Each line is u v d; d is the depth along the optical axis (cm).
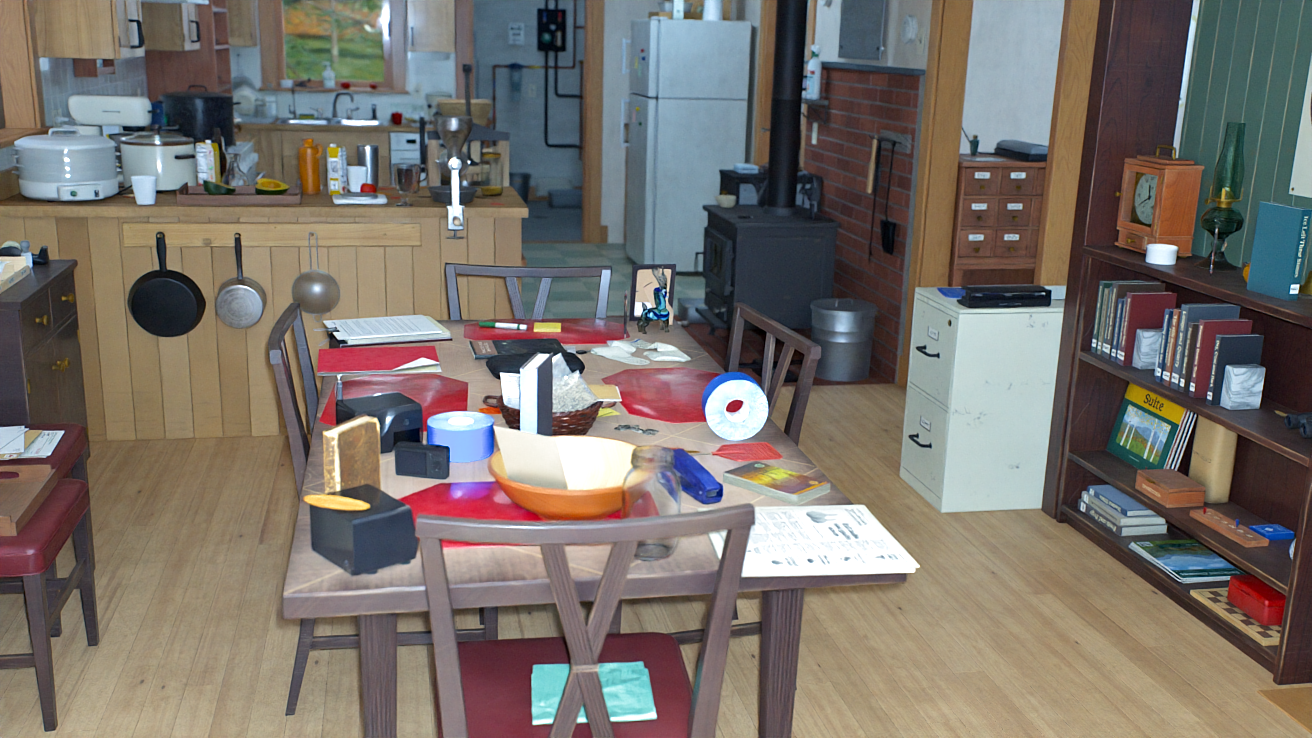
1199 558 386.9
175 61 763.6
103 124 528.4
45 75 541.6
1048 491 441.6
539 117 1200.3
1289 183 365.0
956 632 353.9
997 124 610.7
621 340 355.7
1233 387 355.1
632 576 202.5
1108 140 406.9
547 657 236.1
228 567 382.9
